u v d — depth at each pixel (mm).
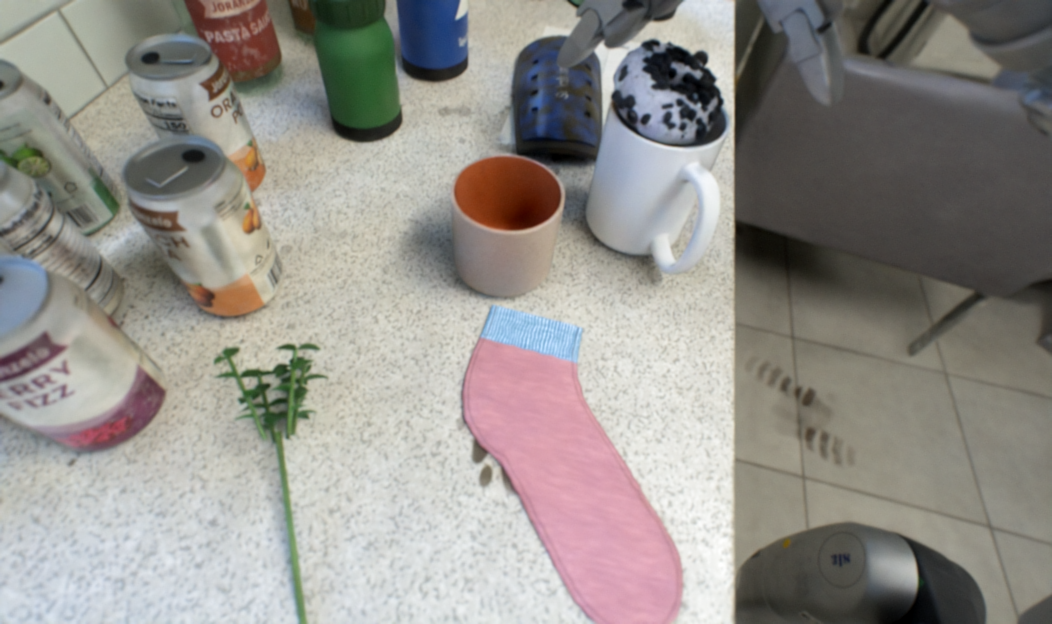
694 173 363
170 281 416
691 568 319
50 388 274
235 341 389
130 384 316
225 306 381
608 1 349
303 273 429
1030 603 1165
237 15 493
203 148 334
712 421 375
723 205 504
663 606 304
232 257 350
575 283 439
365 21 438
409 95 575
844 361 1490
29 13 465
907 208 1171
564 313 421
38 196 322
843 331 1549
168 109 383
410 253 447
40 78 485
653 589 309
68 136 390
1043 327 1602
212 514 320
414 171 506
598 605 302
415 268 438
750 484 1272
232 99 411
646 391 385
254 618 291
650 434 367
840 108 1073
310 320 403
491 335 402
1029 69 279
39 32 476
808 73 314
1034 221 1100
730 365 402
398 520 325
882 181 1146
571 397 377
